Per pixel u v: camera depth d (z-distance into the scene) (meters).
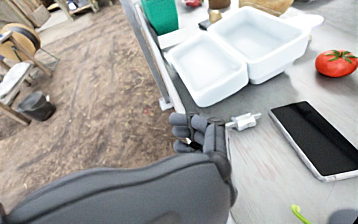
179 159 0.070
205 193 0.064
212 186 0.066
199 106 0.344
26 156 1.561
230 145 0.290
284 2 0.429
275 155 0.260
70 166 1.342
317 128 0.257
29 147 1.635
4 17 4.237
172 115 0.134
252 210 0.223
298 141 0.252
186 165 0.067
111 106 1.711
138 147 1.287
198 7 0.751
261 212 0.219
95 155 1.348
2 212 0.053
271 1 0.430
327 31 0.415
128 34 2.887
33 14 5.211
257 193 0.234
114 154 1.301
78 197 0.051
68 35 3.894
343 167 0.217
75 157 1.391
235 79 0.308
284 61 0.310
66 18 5.205
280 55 0.297
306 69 0.354
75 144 1.492
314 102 0.300
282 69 0.344
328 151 0.233
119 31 3.102
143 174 0.063
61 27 4.609
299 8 0.518
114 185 0.056
